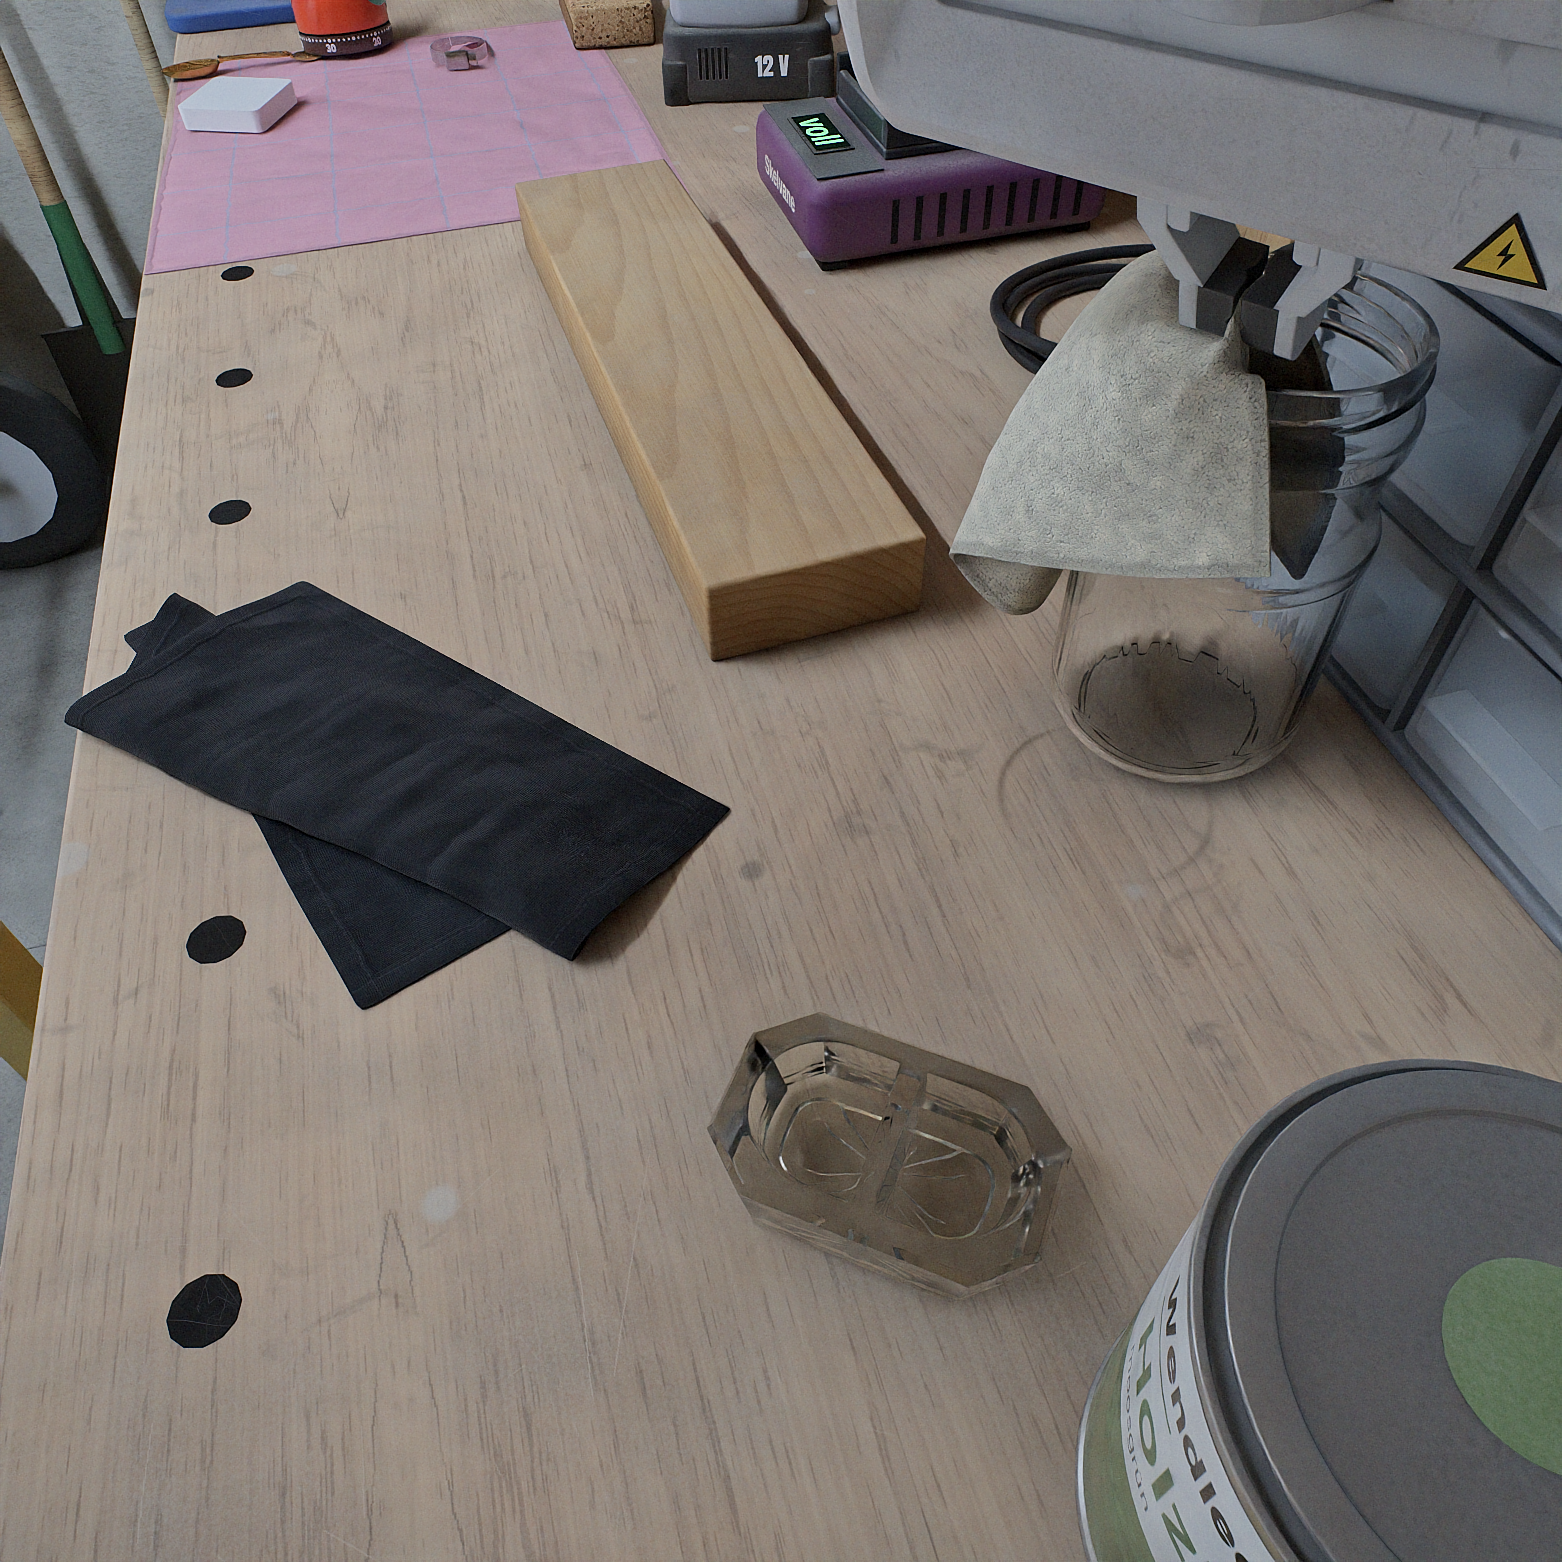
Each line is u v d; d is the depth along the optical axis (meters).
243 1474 0.287
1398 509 0.398
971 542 0.389
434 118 0.843
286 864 0.407
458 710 0.451
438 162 0.793
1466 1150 0.210
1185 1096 0.345
